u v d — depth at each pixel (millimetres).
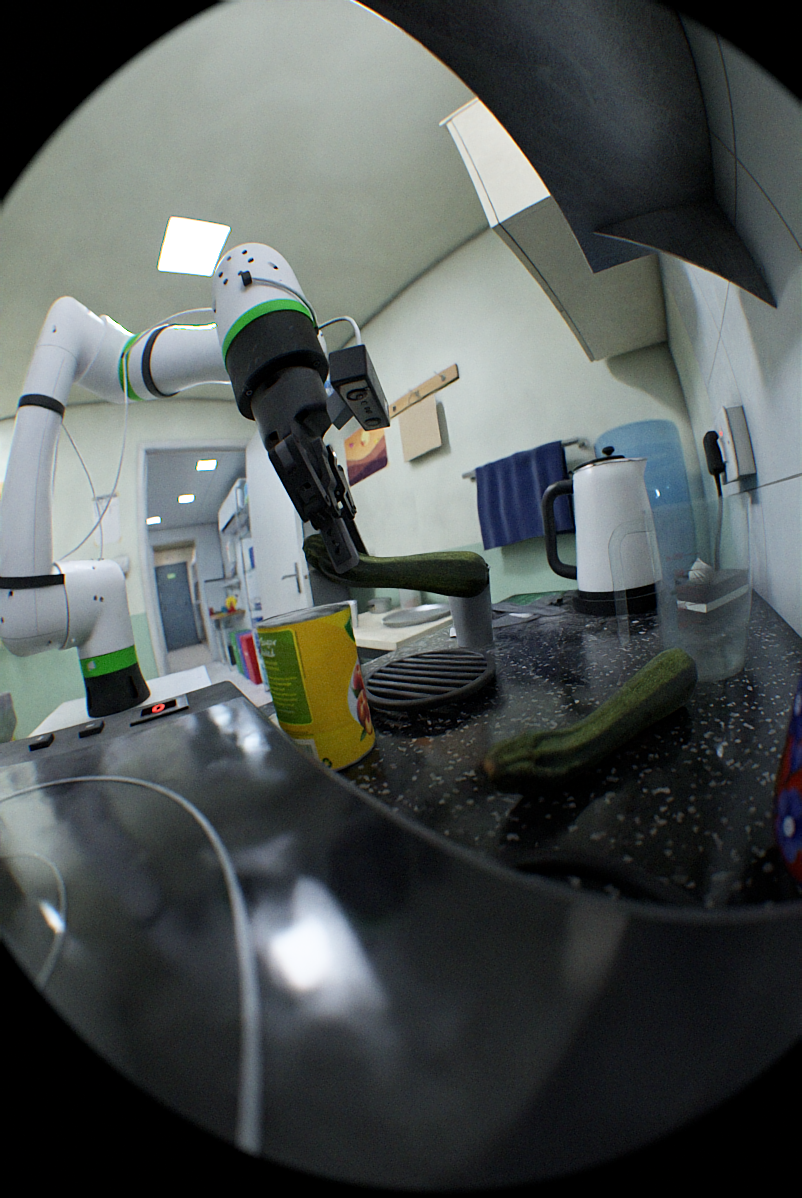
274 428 235
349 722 209
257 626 199
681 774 122
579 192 146
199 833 58
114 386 314
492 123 314
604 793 134
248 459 2125
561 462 1040
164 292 830
